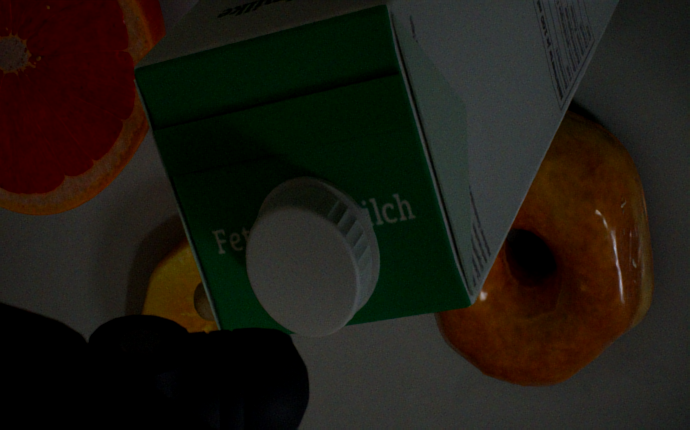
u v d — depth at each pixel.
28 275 0.690
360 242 0.369
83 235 0.669
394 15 0.350
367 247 0.371
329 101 0.362
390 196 0.367
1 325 0.227
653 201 0.562
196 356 0.291
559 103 0.443
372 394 0.643
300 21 0.360
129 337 0.292
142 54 0.563
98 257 0.671
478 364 0.583
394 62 0.353
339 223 0.365
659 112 0.548
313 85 0.363
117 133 0.576
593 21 0.481
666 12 0.533
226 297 0.398
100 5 0.560
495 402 0.622
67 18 0.564
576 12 0.467
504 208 0.396
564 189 0.540
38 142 0.585
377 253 0.373
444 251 0.368
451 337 0.583
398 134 0.360
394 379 0.636
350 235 0.366
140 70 0.381
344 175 0.370
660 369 0.587
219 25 0.382
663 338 0.582
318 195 0.370
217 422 0.290
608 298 0.550
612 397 0.600
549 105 0.436
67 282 0.683
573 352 0.563
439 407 0.633
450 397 0.629
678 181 0.555
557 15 0.450
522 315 0.569
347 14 0.353
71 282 0.682
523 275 0.576
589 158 0.540
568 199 0.540
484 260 0.380
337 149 0.368
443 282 0.371
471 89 0.386
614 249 0.543
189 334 0.296
